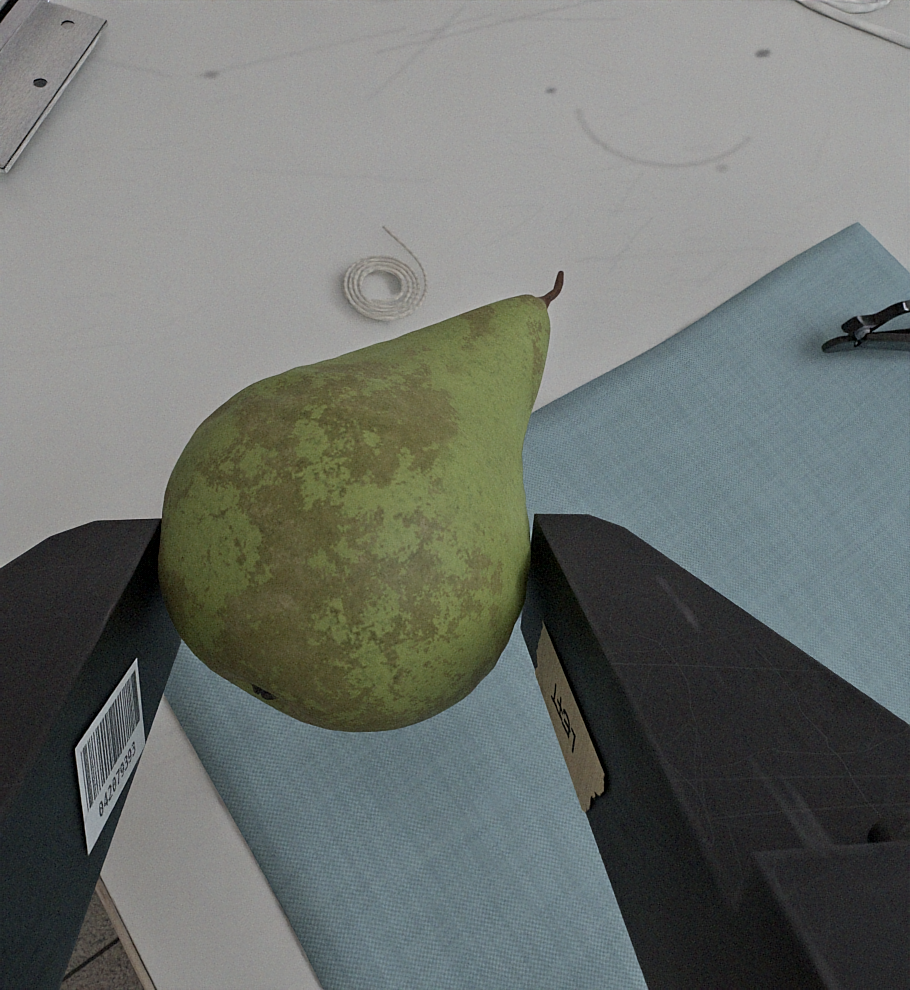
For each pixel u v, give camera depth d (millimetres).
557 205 334
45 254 280
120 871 206
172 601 98
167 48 332
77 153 301
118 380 264
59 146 301
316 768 223
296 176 315
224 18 346
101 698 83
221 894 208
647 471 284
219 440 96
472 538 94
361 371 107
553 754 236
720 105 381
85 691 78
